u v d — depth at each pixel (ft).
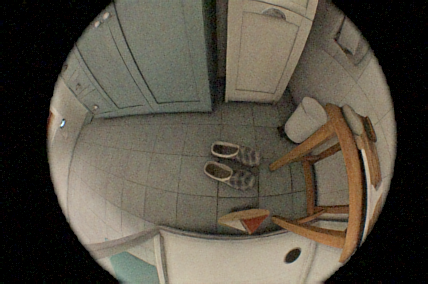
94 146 1.941
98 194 1.377
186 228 1.364
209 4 0.702
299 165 1.804
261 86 1.919
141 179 1.684
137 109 1.889
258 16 0.795
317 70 1.440
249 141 2.031
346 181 0.869
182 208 1.515
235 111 2.333
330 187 1.189
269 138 2.057
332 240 0.282
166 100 1.761
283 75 1.586
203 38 0.859
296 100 2.422
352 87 0.725
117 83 1.231
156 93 1.592
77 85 0.762
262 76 1.713
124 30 0.525
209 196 1.618
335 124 0.496
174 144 2.004
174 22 0.658
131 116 2.347
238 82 1.891
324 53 1.078
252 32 1.034
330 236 0.324
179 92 1.612
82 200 1.122
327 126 0.607
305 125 1.490
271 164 1.714
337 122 0.476
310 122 1.379
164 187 1.653
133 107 1.820
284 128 2.067
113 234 1.016
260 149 1.961
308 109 1.344
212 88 1.851
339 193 0.948
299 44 0.994
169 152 1.934
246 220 1.159
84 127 2.301
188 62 1.152
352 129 0.428
